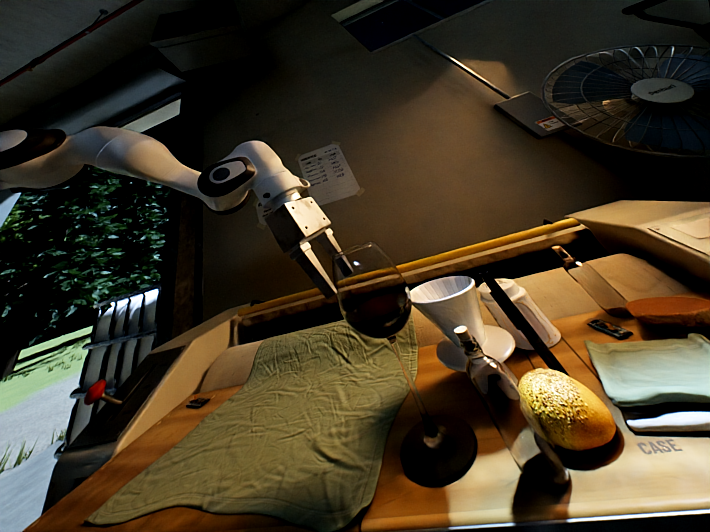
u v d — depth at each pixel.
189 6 1.887
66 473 0.394
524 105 0.865
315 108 1.325
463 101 1.006
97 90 1.888
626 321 0.325
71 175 0.497
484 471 0.208
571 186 0.712
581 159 0.740
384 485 0.221
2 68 1.903
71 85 2.230
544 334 0.331
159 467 0.329
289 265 0.893
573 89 0.620
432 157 0.921
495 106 0.919
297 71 1.596
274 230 0.387
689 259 0.342
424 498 0.202
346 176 1.013
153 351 0.589
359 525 0.199
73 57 1.990
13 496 1.706
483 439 0.234
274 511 0.228
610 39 0.920
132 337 1.230
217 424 0.379
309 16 1.986
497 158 0.832
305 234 0.364
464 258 0.577
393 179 0.929
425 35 1.325
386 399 0.320
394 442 0.259
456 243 0.739
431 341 0.415
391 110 1.121
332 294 0.320
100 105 1.892
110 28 1.864
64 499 0.327
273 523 0.219
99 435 0.423
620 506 0.164
